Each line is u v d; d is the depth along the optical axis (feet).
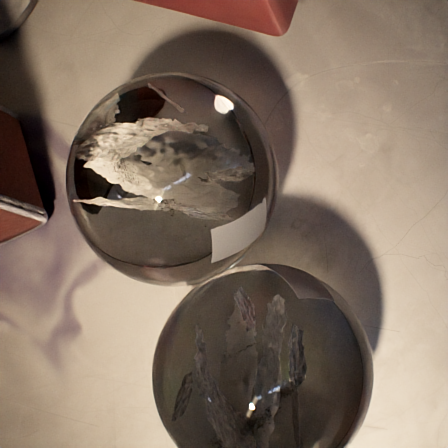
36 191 1.293
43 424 1.292
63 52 1.363
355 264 1.214
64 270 1.313
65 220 1.325
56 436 1.285
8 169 1.222
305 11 1.278
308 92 1.261
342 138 1.241
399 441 1.168
